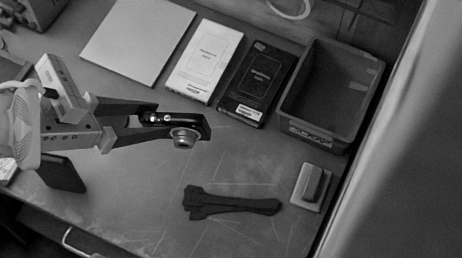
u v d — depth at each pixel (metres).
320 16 1.241
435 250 0.134
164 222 1.175
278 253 1.150
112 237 1.161
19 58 1.310
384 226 0.136
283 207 1.189
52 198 1.194
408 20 1.137
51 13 1.345
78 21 1.373
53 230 1.858
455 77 0.083
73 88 0.716
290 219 1.179
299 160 1.231
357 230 0.145
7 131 0.689
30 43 1.347
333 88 1.297
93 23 1.371
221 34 1.337
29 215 1.878
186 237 1.162
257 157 1.234
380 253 0.151
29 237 1.958
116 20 1.362
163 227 1.170
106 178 1.212
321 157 1.234
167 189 1.203
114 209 1.185
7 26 1.336
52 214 1.182
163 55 1.324
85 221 1.174
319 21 1.256
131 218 1.178
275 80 1.288
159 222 1.174
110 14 1.369
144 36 1.345
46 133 0.726
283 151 1.240
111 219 1.176
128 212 1.183
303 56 1.230
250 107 1.261
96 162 1.227
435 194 0.113
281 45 1.348
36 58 1.330
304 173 1.206
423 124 0.095
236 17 1.376
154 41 1.339
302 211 1.186
